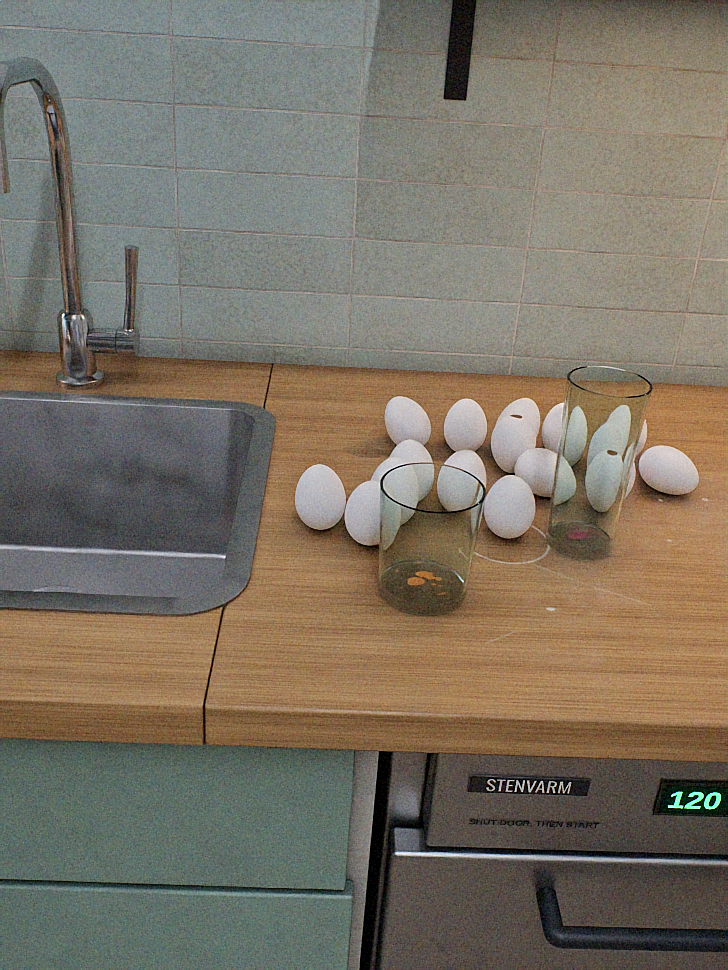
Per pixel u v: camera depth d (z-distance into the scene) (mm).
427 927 754
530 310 1109
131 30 962
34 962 749
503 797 688
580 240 1070
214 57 975
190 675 623
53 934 733
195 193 1040
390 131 1012
